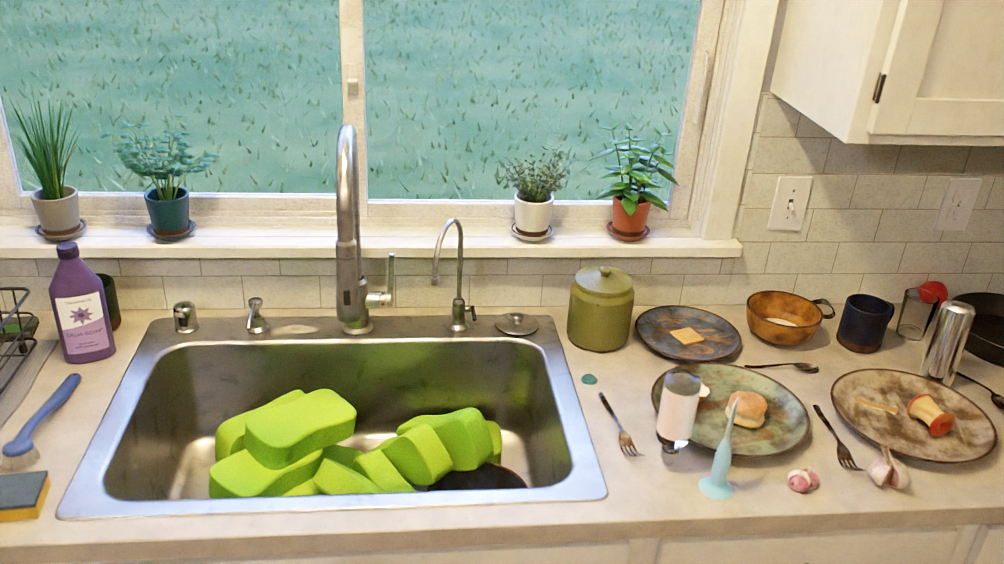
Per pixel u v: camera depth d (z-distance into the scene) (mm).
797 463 1351
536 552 1248
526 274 1719
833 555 1320
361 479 1368
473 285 1718
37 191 1544
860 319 1627
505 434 1716
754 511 1248
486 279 1715
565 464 1364
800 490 1282
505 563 1252
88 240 1570
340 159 1289
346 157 1291
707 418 1430
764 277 1785
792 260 1772
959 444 1402
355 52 1526
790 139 1637
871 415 1462
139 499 1386
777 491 1289
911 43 1231
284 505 1205
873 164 1683
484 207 1701
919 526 1288
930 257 1805
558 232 1712
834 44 1353
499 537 1204
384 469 1460
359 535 1173
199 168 1552
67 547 1128
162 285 1644
